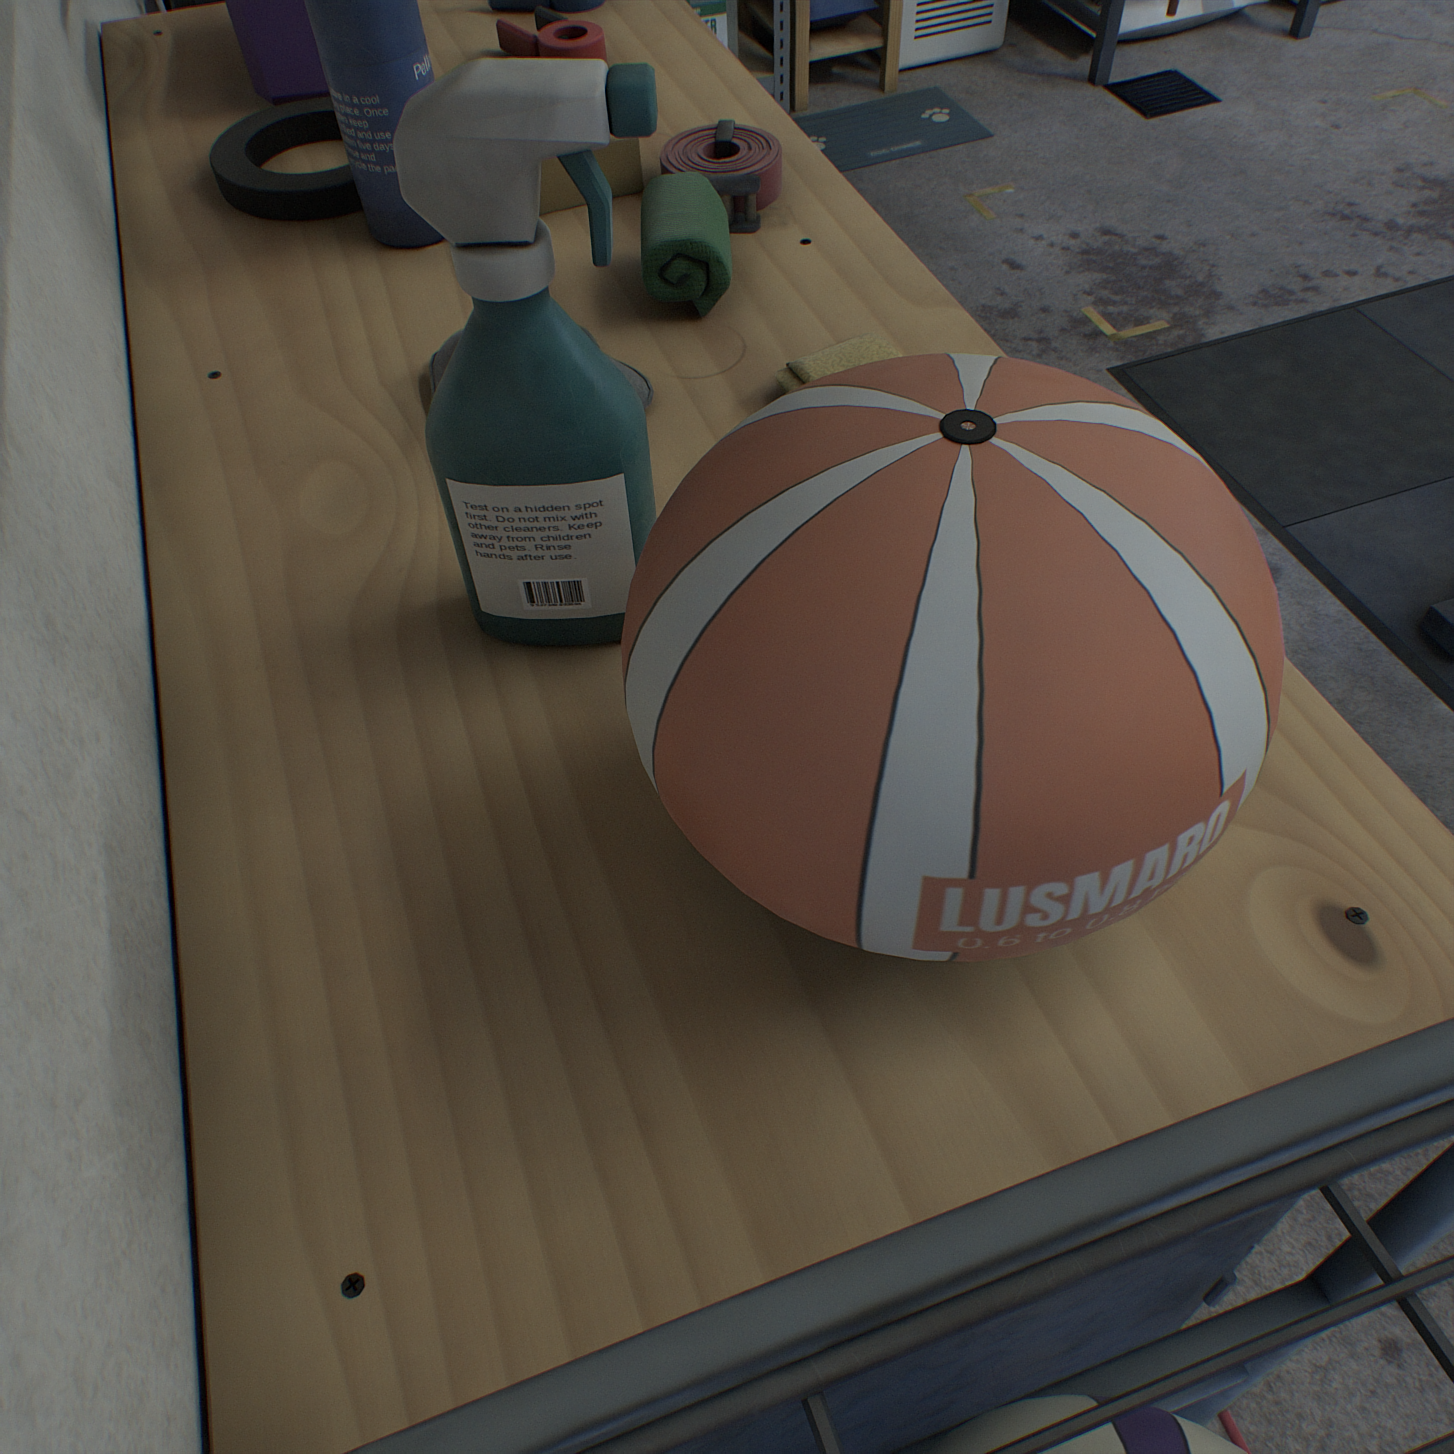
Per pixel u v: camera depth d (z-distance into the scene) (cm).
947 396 36.5
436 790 53.1
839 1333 30.0
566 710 55.8
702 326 75.7
